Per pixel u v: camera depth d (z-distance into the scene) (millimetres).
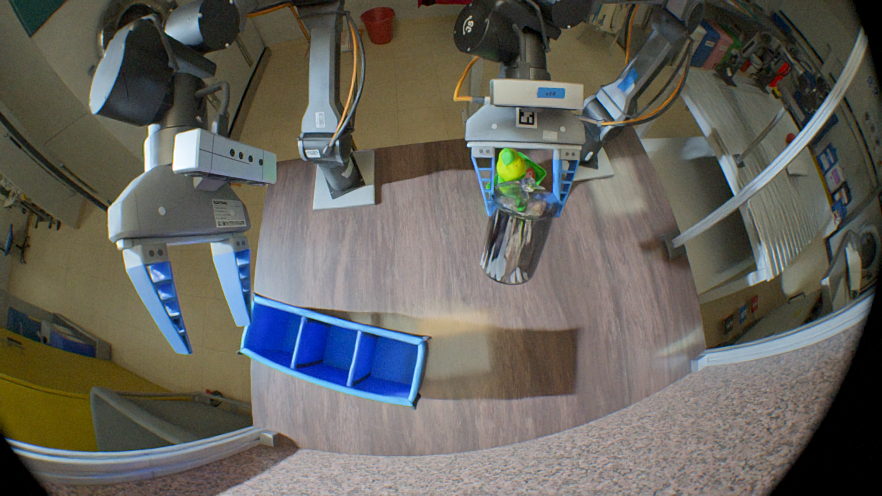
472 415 382
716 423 118
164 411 597
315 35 459
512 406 381
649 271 458
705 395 201
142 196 136
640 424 241
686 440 132
